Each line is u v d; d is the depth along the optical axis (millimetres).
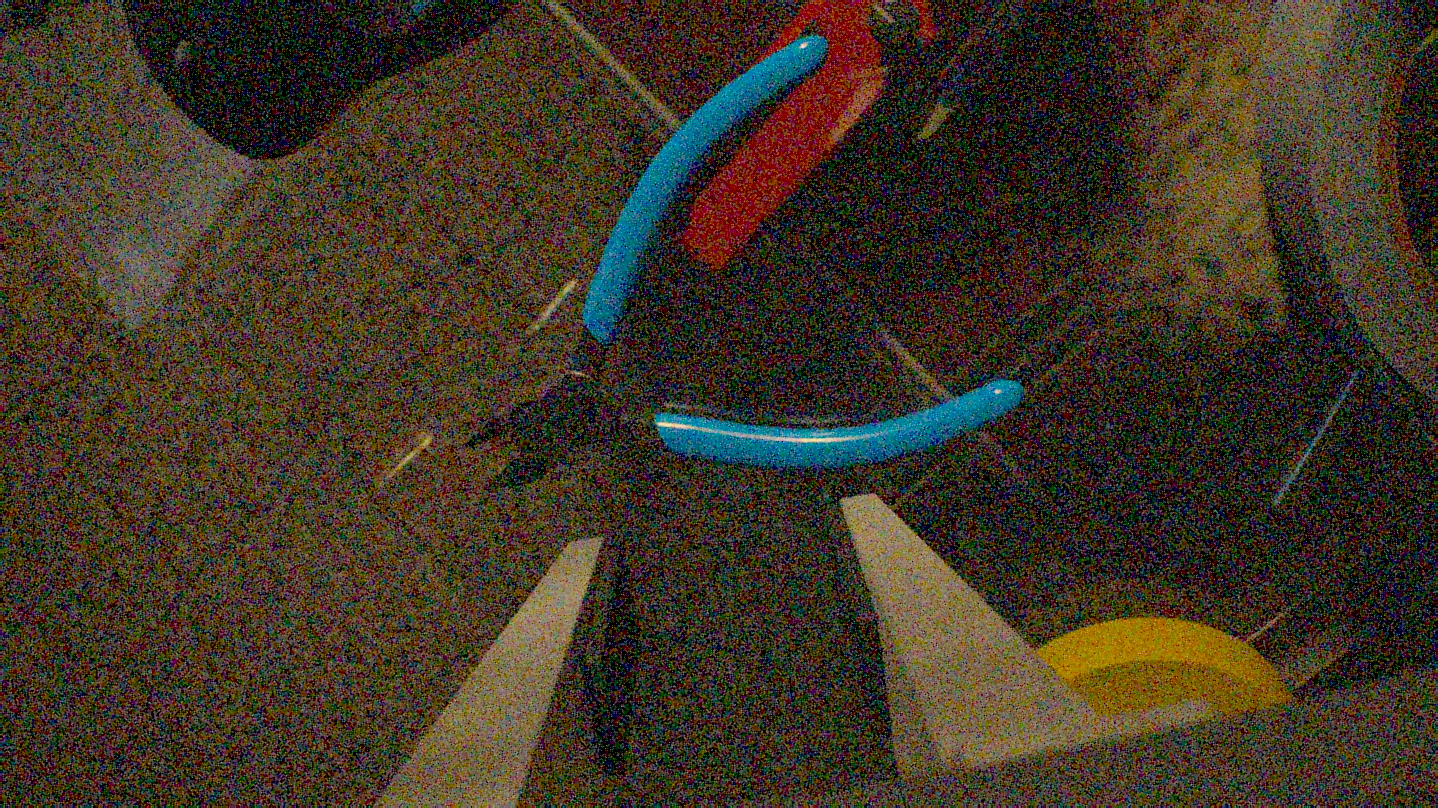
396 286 1337
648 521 1383
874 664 114
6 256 1415
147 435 1465
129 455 1481
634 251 272
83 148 1346
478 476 1401
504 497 1404
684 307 1290
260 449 1441
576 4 746
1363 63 193
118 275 1395
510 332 1333
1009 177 738
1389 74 193
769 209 440
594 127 1240
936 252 762
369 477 1427
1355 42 192
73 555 1555
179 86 265
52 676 1643
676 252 1271
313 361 1387
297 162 1307
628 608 139
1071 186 734
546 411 289
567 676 106
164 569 1532
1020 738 69
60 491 1522
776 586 1384
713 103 259
